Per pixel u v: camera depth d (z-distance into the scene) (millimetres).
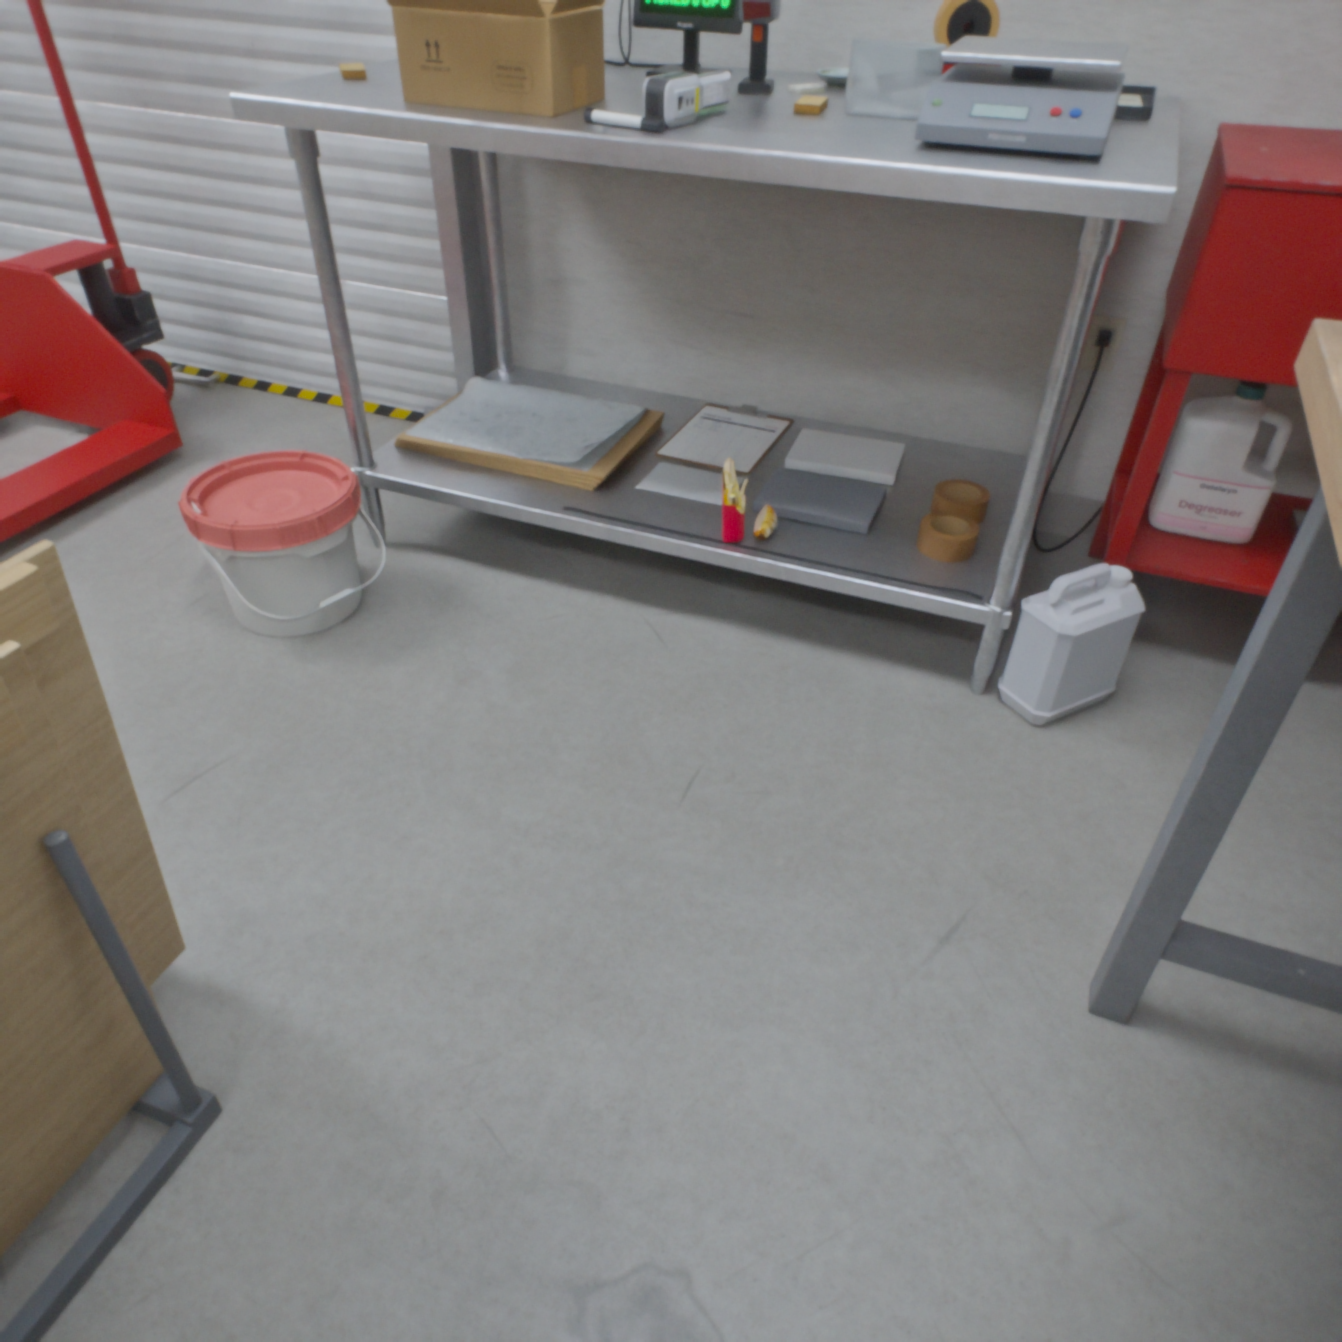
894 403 2375
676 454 2241
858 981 1402
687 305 2428
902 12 1938
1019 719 1855
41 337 2545
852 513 1999
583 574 2221
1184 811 1129
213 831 1601
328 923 1463
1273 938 1476
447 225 2447
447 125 1603
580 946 1439
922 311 2233
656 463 2214
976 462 2245
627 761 1746
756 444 2289
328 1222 1141
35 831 911
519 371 2617
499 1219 1145
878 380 2358
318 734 1787
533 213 2442
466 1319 1067
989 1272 1113
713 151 1475
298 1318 1066
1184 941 1247
